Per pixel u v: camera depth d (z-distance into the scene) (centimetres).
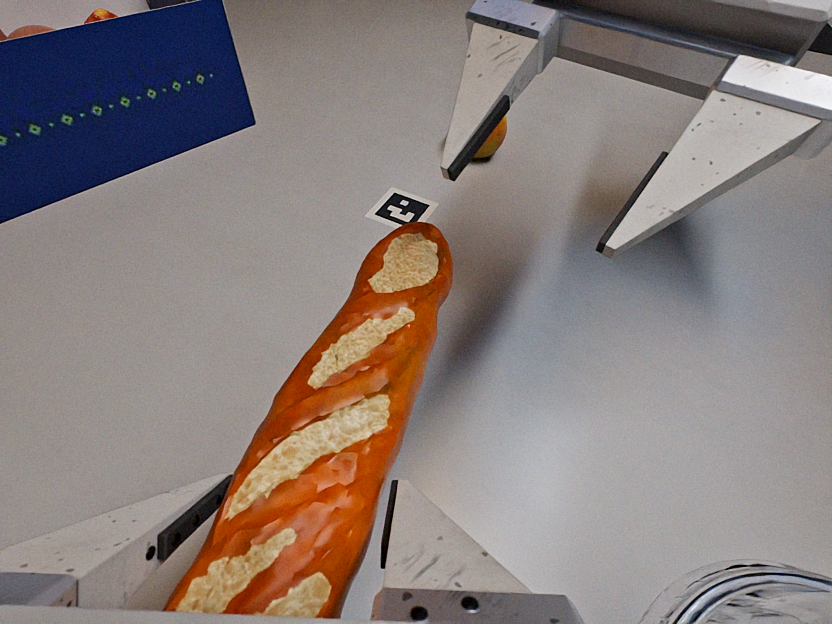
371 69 59.0
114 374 27.6
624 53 12.5
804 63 67.8
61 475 23.5
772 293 34.9
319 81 55.9
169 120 41.2
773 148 9.7
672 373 29.6
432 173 43.7
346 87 55.2
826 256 38.2
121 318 30.4
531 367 29.4
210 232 36.5
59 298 31.3
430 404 27.2
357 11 73.9
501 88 12.6
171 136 42.2
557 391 28.3
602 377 29.1
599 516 23.4
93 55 34.0
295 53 61.3
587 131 50.7
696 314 33.1
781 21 9.9
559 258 36.5
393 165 44.3
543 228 38.9
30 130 33.9
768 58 10.4
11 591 5.9
